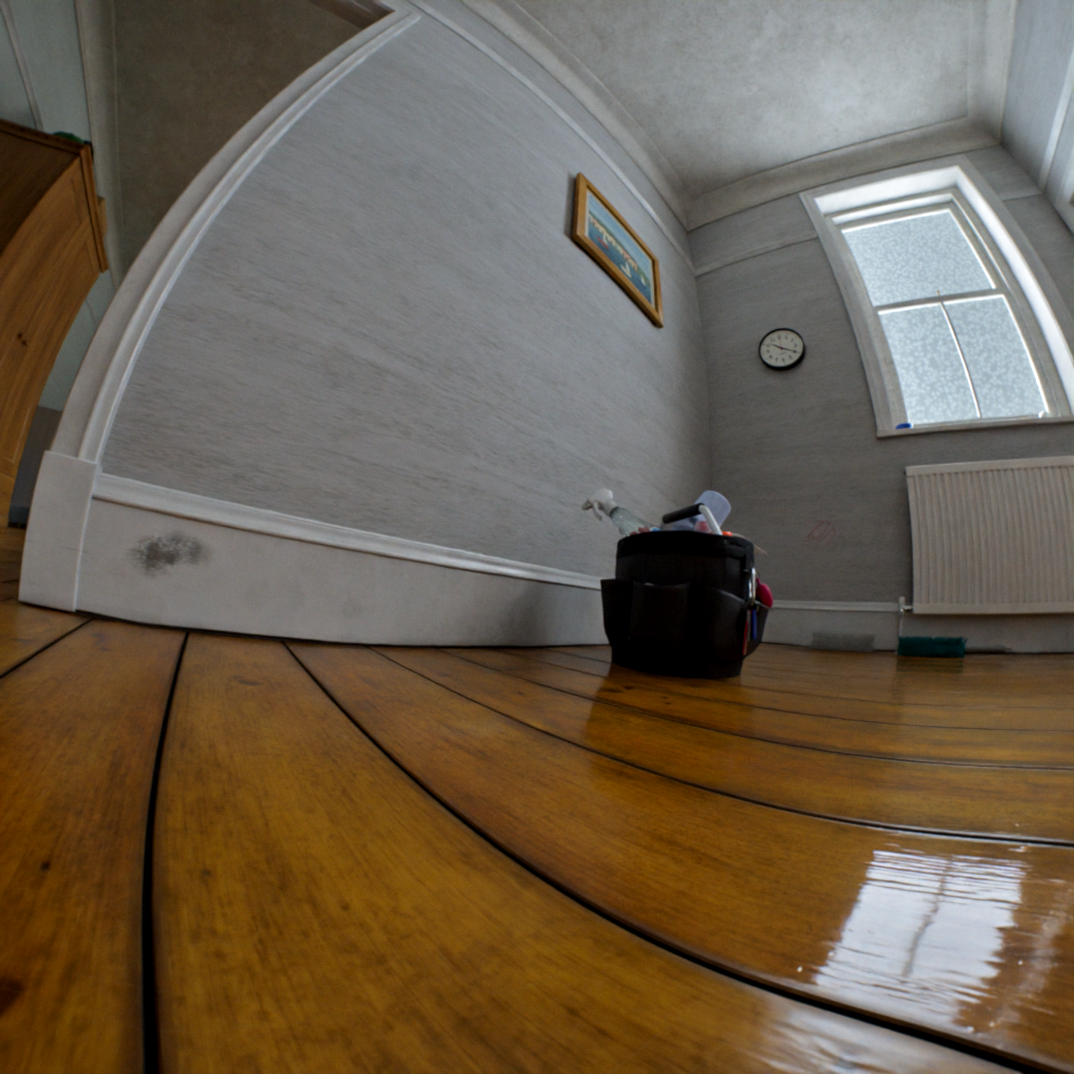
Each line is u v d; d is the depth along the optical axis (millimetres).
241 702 256
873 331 1369
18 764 70
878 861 99
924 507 1043
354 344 636
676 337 1691
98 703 159
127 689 198
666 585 670
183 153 1373
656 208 1790
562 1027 53
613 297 1287
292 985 52
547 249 1034
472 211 829
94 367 326
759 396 1718
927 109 617
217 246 440
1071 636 508
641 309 1444
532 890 118
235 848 102
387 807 167
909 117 722
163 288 377
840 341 1402
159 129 1096
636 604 672
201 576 449
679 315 1763
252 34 734
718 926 90
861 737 273
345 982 60
